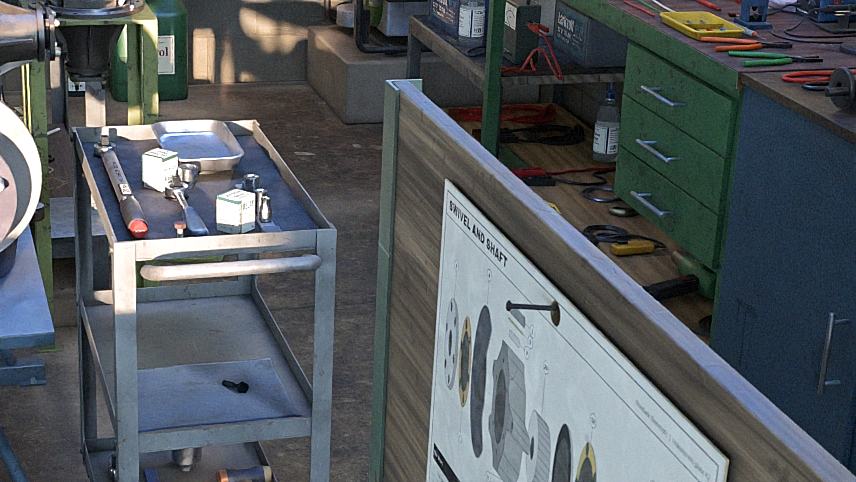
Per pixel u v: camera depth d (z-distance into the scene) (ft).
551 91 19.544
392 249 4.168
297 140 18.850
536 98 20.209
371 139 19.037
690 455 2.549
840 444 10.018
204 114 19.678
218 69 20.970
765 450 2.354
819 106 10.128
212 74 20.969
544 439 3.155
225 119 19.520
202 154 9.432
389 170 4.115
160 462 10.392
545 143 17.856
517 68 16.301
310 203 8.657
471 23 17.202
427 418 3.973
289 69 21.272
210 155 9.422
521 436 3.277
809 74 10.859
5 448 10.111
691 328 12.805
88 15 12.212
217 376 9.235
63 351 13.037
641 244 14.304
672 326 2.678
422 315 3.958
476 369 3.524
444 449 3.777
